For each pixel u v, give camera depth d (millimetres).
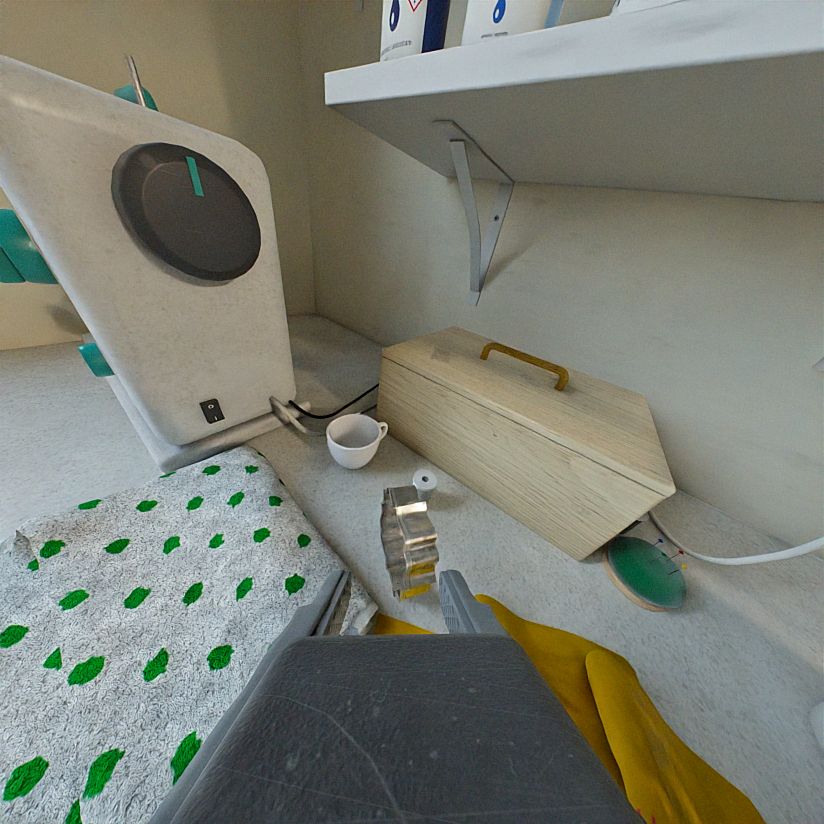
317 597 98
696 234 289
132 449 271
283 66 488
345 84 228
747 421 320
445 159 334
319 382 445
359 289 646
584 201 334
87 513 176
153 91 389
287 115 526
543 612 211
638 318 346
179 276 184
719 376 320
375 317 650
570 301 385
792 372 285
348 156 521
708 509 348
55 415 290
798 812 148
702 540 302
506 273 424
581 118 183
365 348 604
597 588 234
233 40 426
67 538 164
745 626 229
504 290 436
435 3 212
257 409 288
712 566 275
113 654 132
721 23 114
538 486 245
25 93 116
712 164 209
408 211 488
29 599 149
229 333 228
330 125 519
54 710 121
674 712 174
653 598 216
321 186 594
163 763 110
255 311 237
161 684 128
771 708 185
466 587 110
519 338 452
